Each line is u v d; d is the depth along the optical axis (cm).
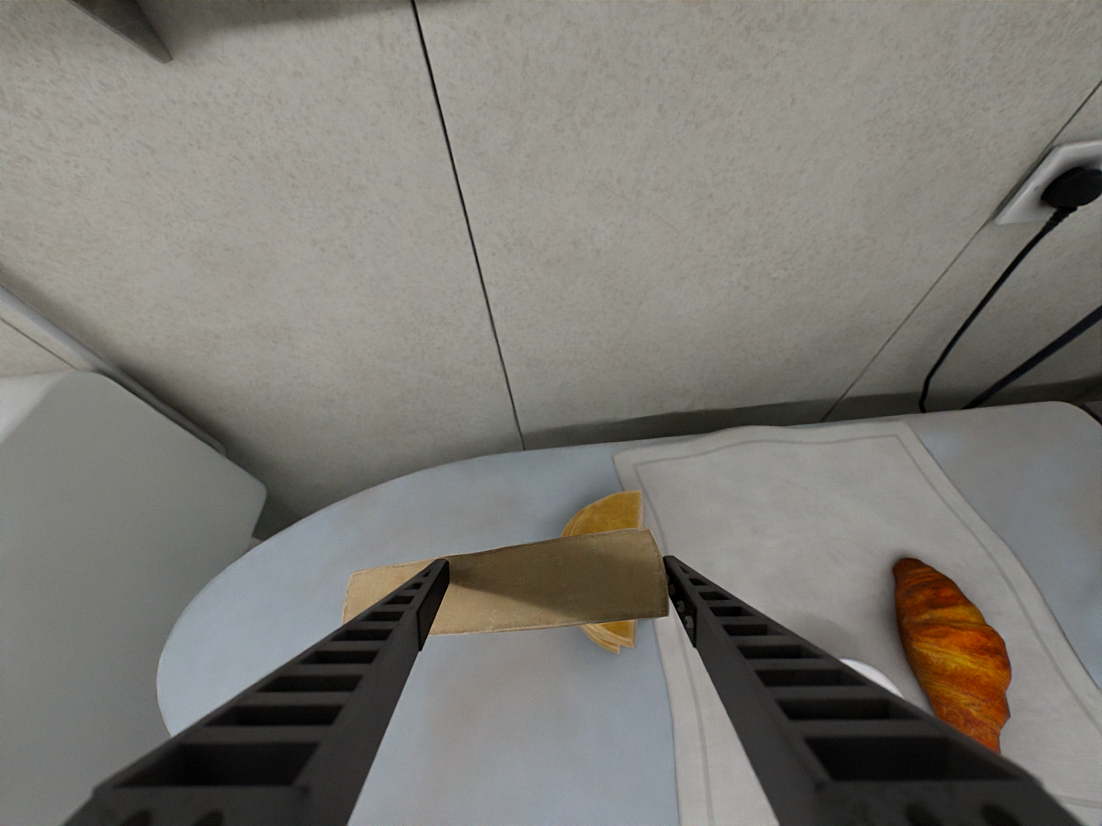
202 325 51.8
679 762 34.0
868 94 35.9
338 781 7.7
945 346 63.6
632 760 34.4
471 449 79.9
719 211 43.7
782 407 74.5
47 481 43.8
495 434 76.1
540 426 74.8
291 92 33.3
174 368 57.5
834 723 7.9
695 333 58.1
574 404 70.0
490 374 62.5
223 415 66.7
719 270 49.7
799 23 31.8
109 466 49.9
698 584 13.8
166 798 6.7
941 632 34.3
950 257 50.2
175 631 43.9
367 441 75.4
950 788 6.6
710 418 76.0
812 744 7.6
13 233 41.1
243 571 47.4
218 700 39.6
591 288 50.8
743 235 46.1
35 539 42.3
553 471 52.0
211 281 46.8
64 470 45.3
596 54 32.5
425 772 35.0
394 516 50.0
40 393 44.1
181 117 34.2
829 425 52.6
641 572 13.4
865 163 40.6
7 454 40.8
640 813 32.4
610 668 38.5
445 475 53.0
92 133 34.8
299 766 7.8
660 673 37.9
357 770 8.5
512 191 40.7
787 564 42.8
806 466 49.4
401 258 45.9
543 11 30.4
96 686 46.3
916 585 37.9
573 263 47.7
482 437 76.6
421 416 70.2
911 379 70.0
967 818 6.2
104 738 46.6
